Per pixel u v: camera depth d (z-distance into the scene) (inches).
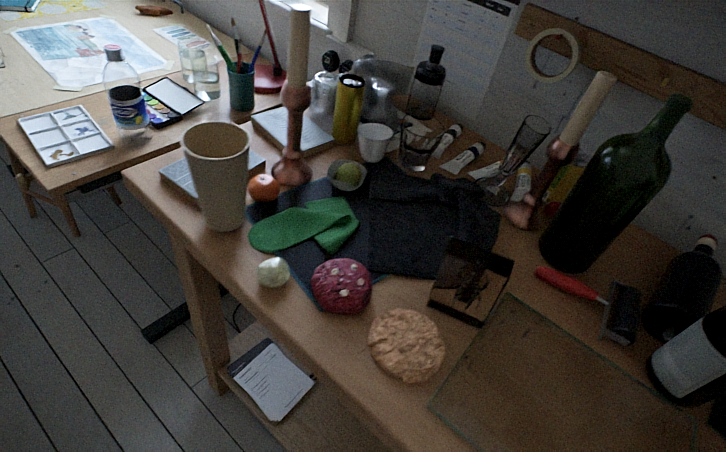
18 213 65.70
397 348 20.78
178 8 59.81
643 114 29.76
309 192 28.48
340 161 30.19
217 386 49.46
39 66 43.31
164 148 37.91
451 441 18.64
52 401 47.98
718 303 28.11
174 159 28.59
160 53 49.64
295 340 20.81
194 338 56.57
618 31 28.36
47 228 64.70
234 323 59.02
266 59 53.19
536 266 27.50
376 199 28.95
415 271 25.06
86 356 52.24
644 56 27.44
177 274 63.15
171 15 57.72
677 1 25.59
